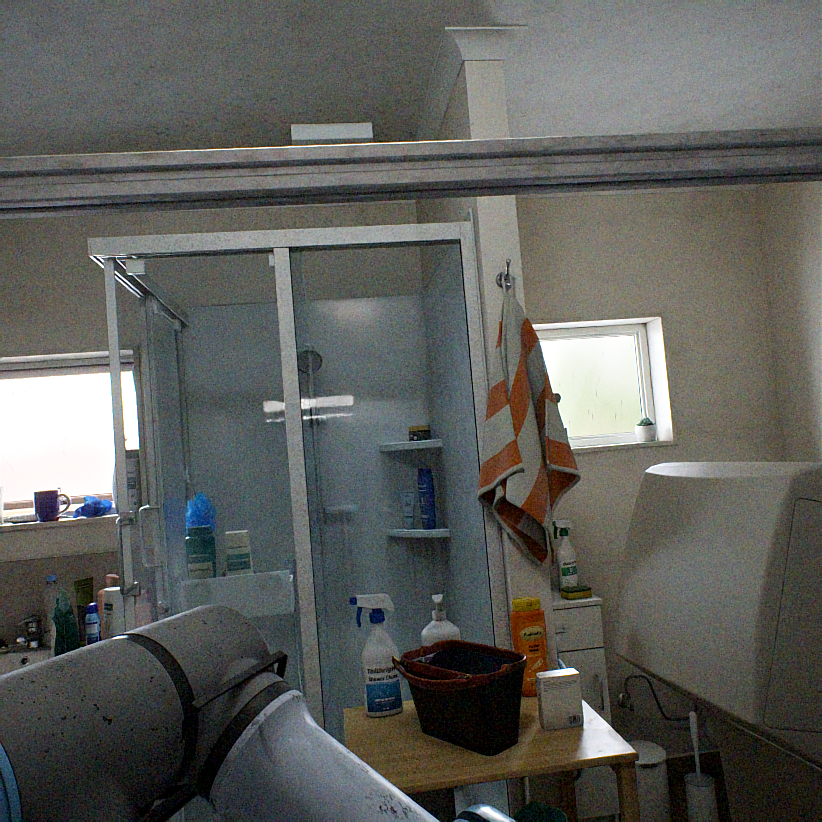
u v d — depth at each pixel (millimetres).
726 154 499
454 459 2286
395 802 311
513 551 1703
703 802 2385
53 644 2076
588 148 482
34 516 2569
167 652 323
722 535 1285
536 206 2814
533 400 1716
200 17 1594
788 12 1765
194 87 1887
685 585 1343
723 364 2866
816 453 2684
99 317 2589
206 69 1806
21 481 2810
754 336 2890
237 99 1967
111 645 314
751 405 2870
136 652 313
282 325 1724
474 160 481
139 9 1549
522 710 1505
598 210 2844
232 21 1618
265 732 320
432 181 470
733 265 2898
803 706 1147
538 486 1595
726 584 1244
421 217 2640
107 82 1828
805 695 1149
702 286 2876
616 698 2729
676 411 2830
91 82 1822
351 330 2689
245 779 314
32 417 2744
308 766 315
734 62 1988
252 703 328
